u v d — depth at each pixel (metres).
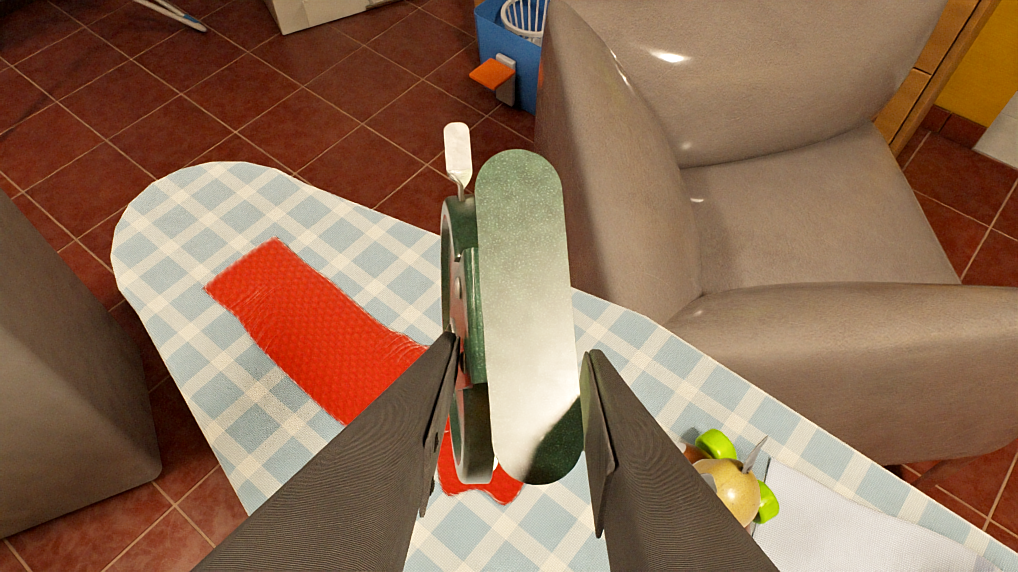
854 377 0.827
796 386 0.833
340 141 1.973
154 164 1.923
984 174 1.904
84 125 2.008
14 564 1.343
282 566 0.082
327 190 1.871
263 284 0.622
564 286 0.154
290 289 0.619
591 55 1.059
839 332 0.783
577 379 0.151
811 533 0.507
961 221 1.813
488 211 0.154
